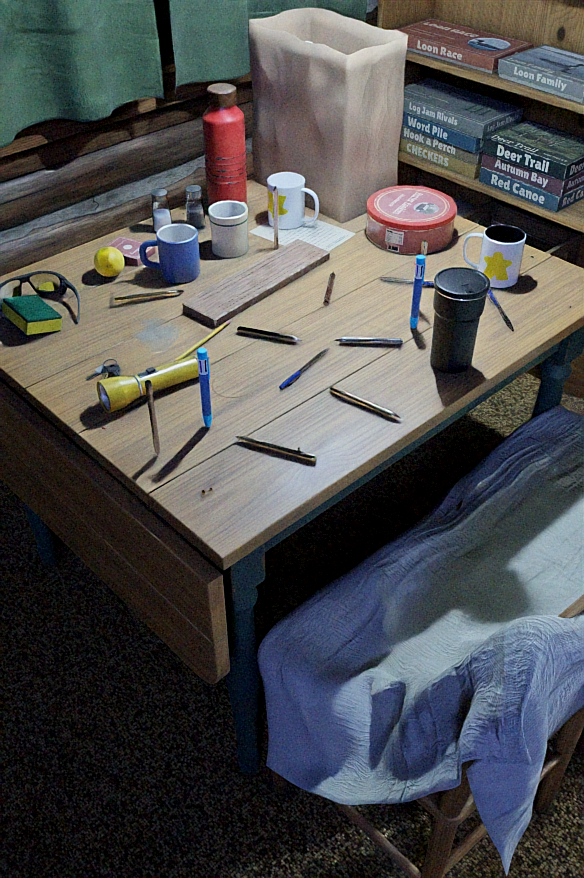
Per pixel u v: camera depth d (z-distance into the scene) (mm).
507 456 1784
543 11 2637
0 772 1753
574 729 1487
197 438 1384
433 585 1529
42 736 1814
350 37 1914
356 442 1376
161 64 2392
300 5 2464
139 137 2541
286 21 1939
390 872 1604
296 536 2241
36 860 1621
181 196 2736
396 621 1461
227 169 1885
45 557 2137
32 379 1503
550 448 1804
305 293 1716
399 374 1512
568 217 2615
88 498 1407
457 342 1459
